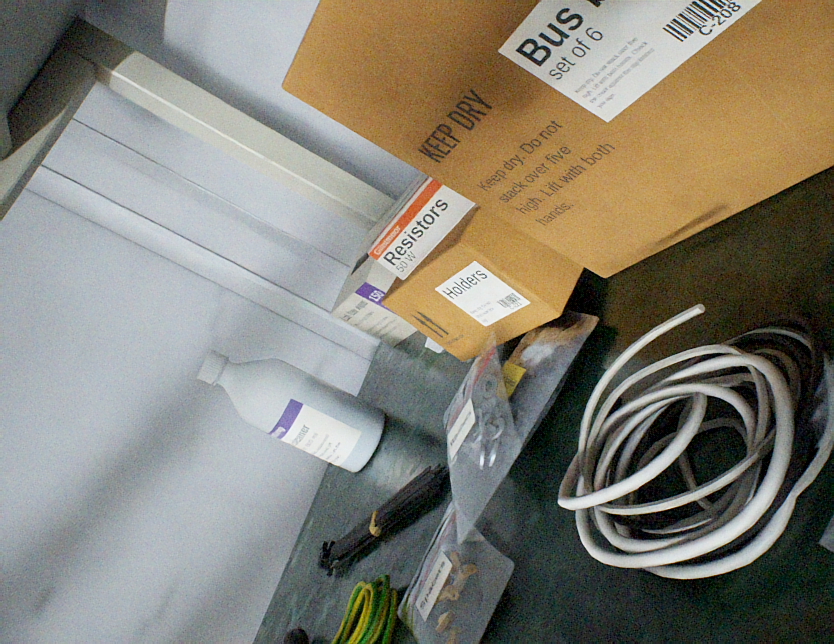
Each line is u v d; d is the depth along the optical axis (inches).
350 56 16.57
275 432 31.17
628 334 18.38
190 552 55.43
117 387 56.14
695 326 16.20
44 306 55.65
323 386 31.74
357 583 26.51
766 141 14.76
